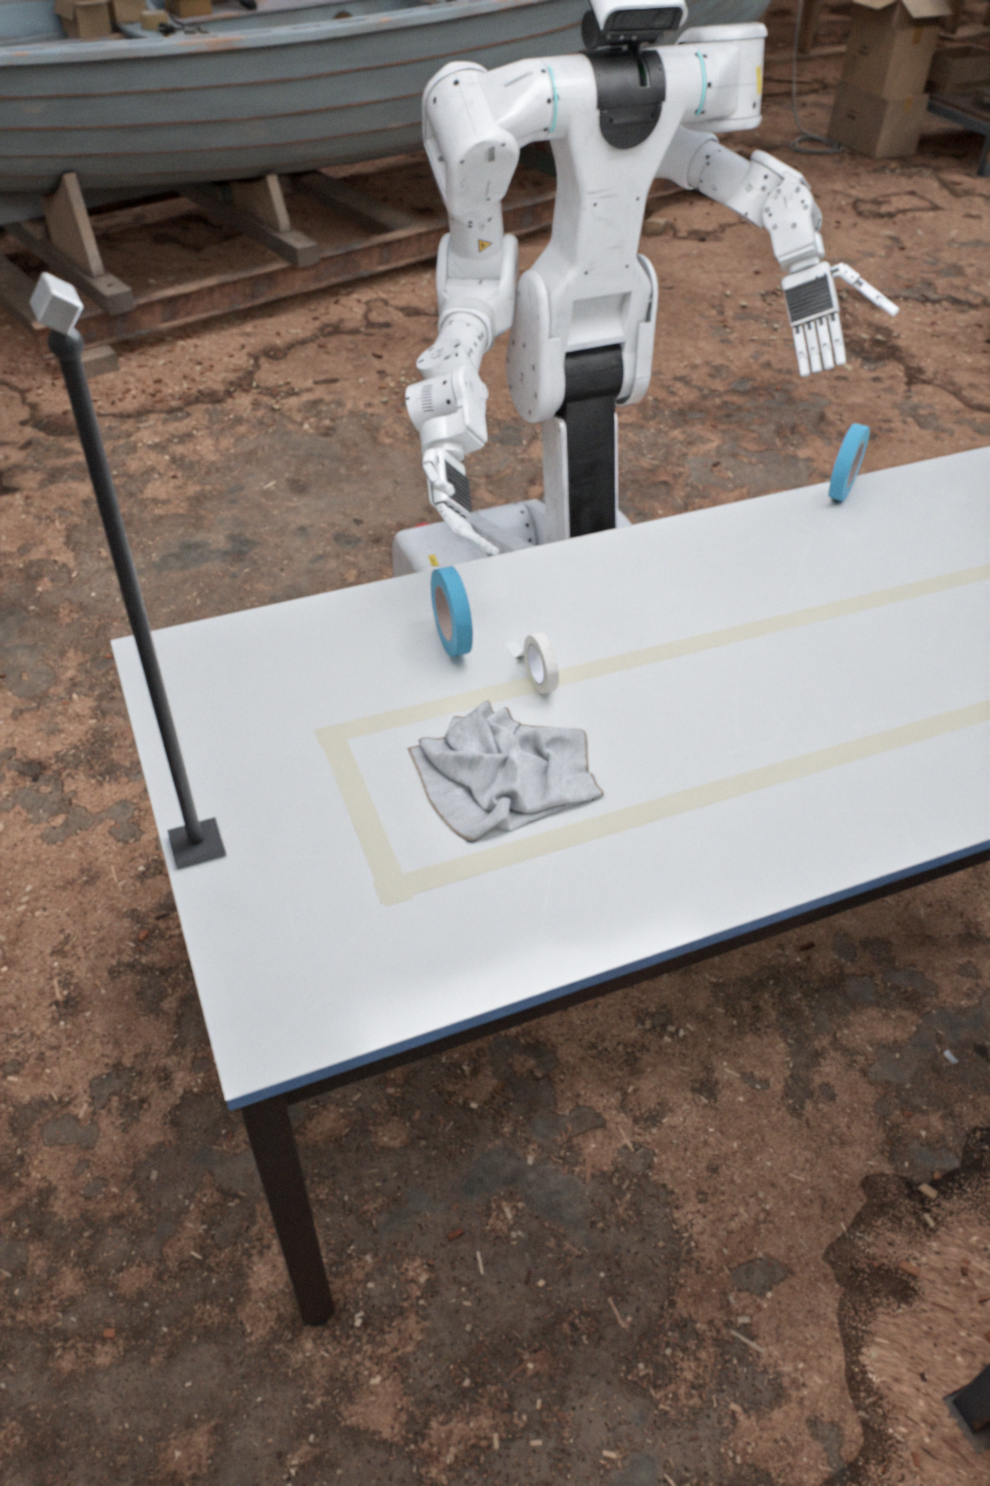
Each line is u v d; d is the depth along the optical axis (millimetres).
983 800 1416
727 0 4955
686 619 1681
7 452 3406
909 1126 1849
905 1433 1520
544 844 1353
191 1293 1646
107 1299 1638
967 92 5645
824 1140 1830
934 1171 1794
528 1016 1246
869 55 5452
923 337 4057
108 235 4724
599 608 1698
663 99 1601
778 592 1734
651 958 1244
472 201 1643
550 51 4144
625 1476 1485
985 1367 1448
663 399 3707
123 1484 1471
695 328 4116
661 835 1366
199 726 1498
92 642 2745
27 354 3854
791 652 1627
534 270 1805
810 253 1821
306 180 5021
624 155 1645
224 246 4649
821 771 1450
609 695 1553
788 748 1480
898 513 1903
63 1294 1642
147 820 2322
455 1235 1708
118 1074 1901
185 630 1647
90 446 961
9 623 2796
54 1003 2001
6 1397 1544
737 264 4572
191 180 3878
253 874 1314
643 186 1695
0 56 3091
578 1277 1669
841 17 7943
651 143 1648
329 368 3843
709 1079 1907
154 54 3264
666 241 4750
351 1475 1482
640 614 1689
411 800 1404
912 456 3453
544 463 2077
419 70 3823
